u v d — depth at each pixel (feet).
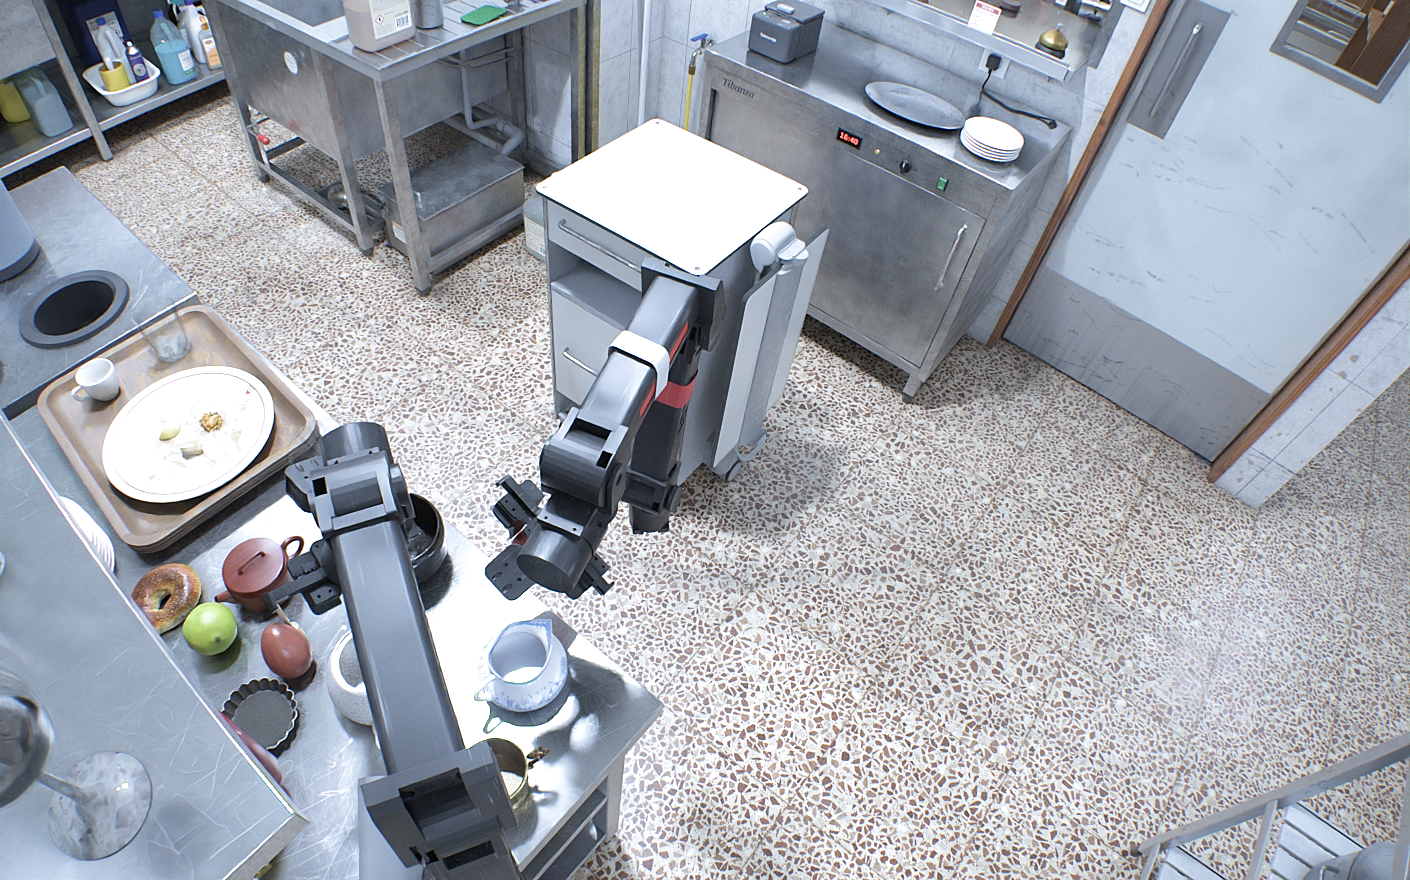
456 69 8.706
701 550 6.936
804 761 5.822
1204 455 8.140
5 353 4.016
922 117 6.521
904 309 7.433
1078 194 7.437
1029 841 5.522
